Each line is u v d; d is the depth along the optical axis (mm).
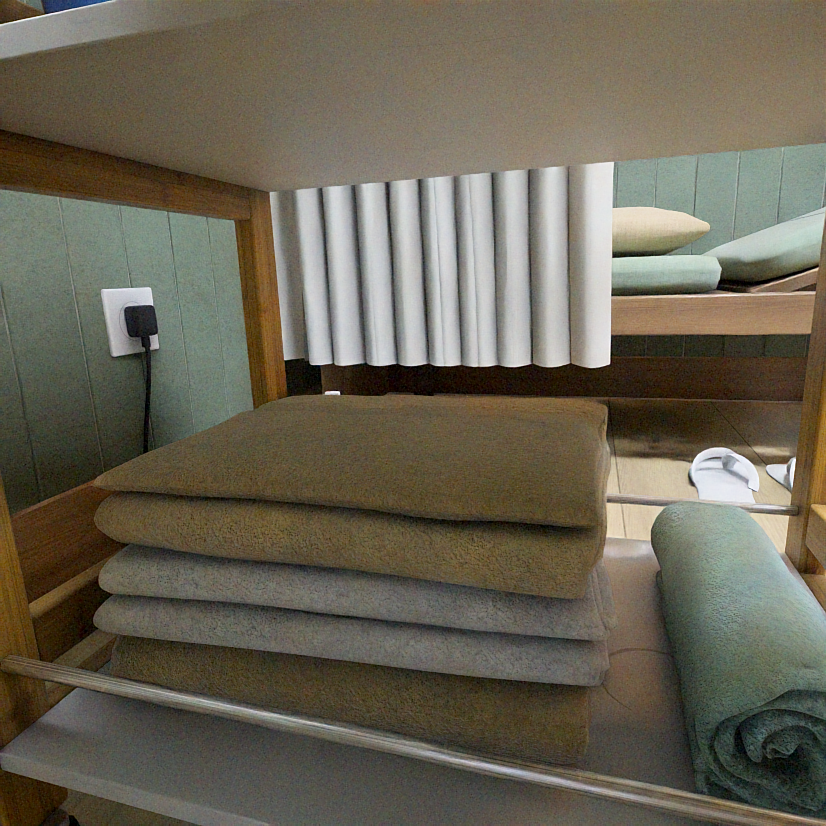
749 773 232
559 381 1599
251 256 492
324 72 218
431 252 830
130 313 738
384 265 868
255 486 275
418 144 344
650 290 929
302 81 227
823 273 396
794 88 261
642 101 272
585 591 236
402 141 335
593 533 238
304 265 891
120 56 195
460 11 171
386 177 455
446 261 830
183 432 869
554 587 233
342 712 279
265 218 505
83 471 699
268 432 344
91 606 340
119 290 737
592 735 283
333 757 275
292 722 241
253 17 170
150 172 373
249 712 247
